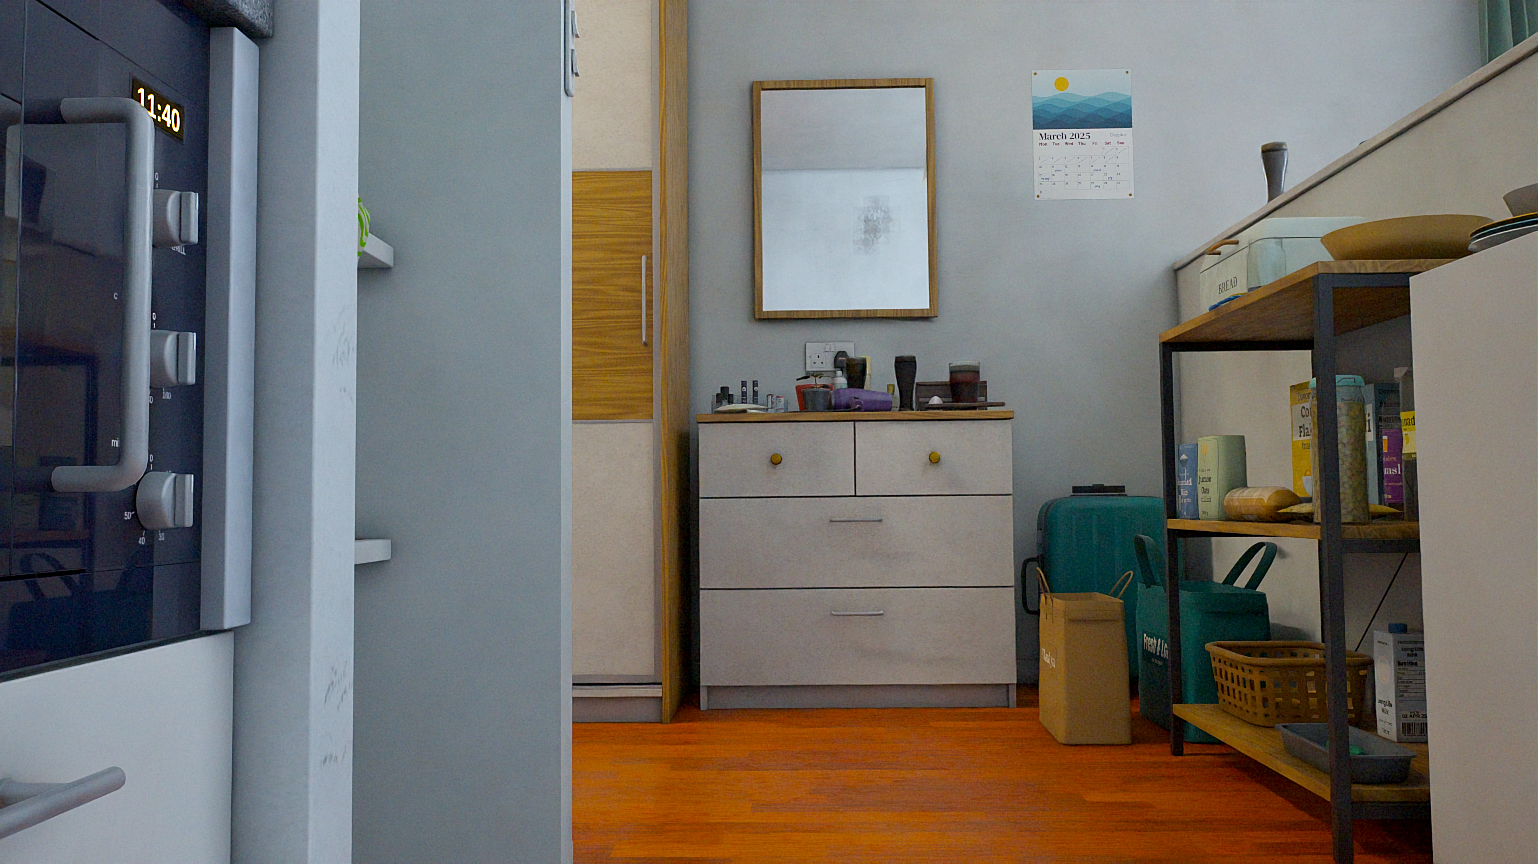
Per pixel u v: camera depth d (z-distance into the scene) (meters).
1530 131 1.874
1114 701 2.664
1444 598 1.654
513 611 1.631
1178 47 3.661
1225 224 3.627
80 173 0.631
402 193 1.668
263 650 0.797
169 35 0.727
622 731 2.878
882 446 3.176
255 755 0.793
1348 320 2.298
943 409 3.425
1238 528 2.151
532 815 1.615
